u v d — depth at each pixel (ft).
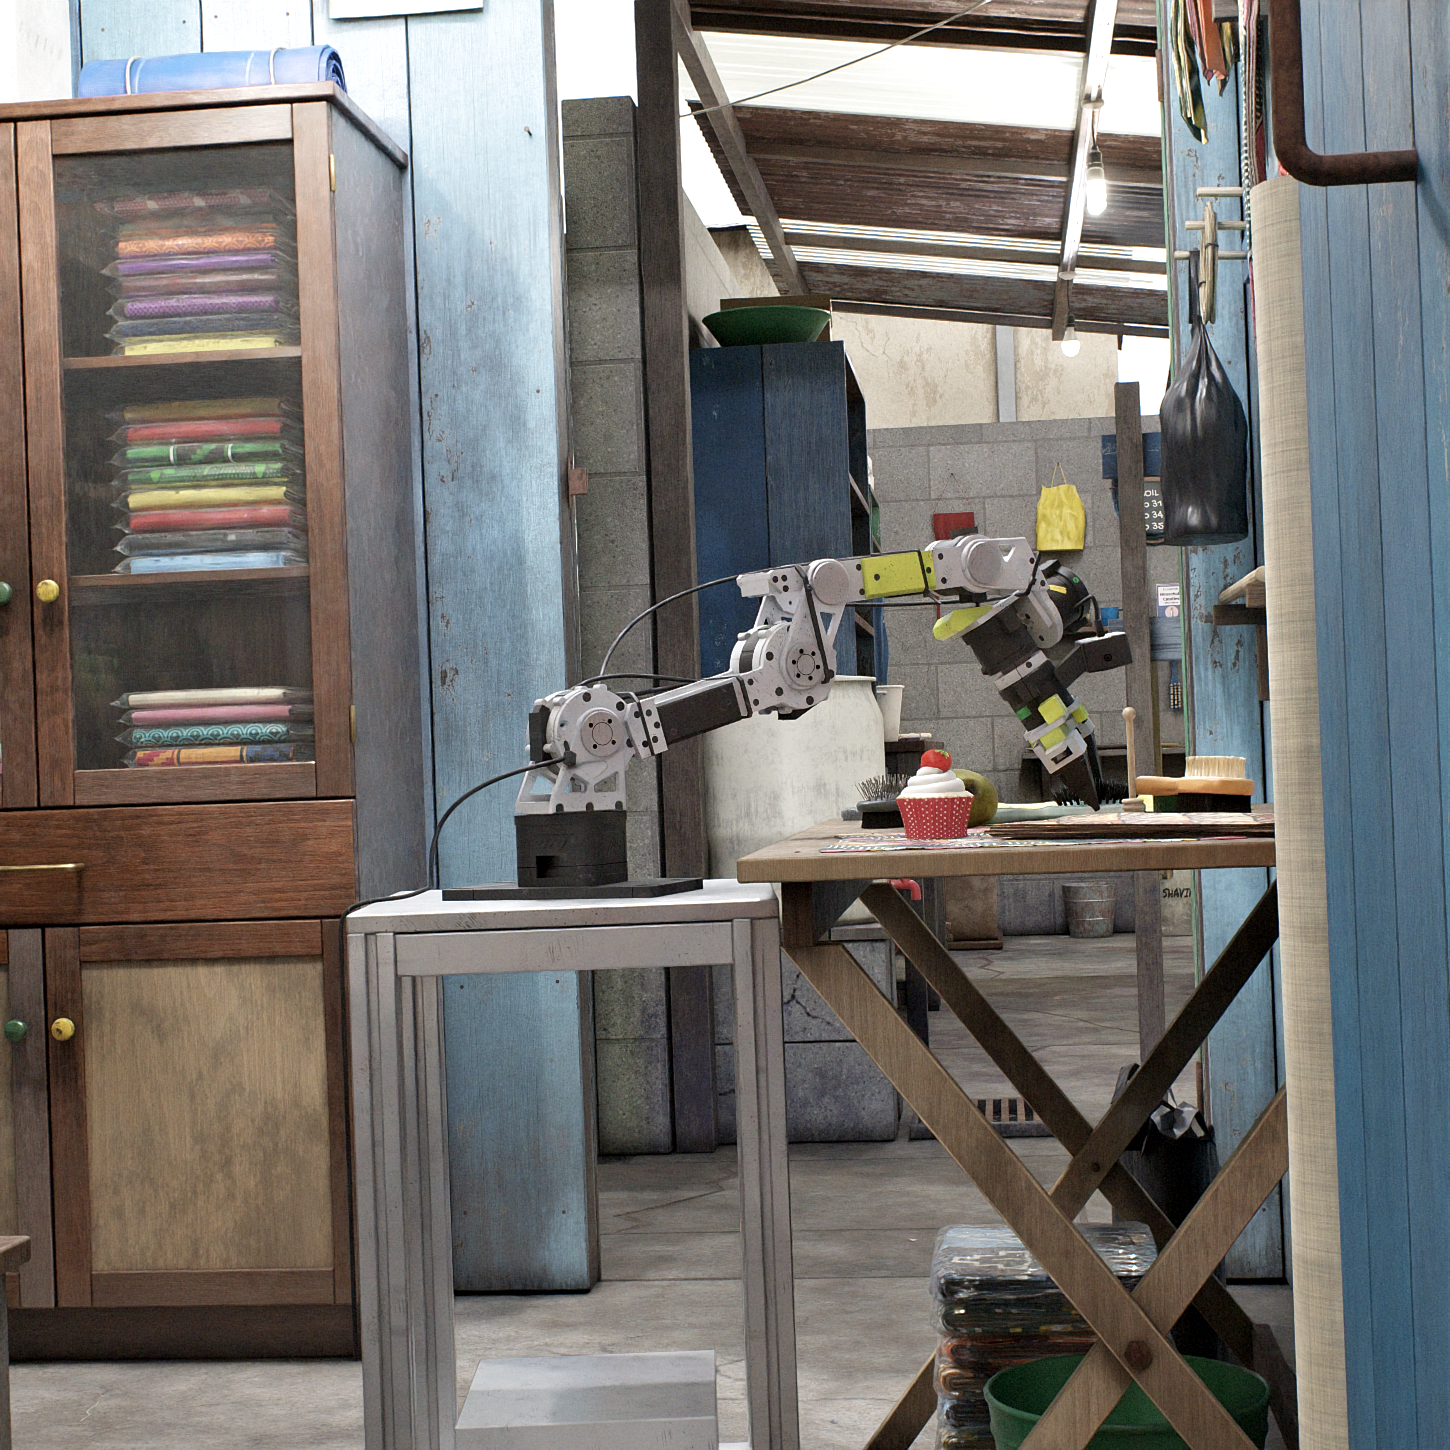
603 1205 14.768
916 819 7.118
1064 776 7.965
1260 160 8.020
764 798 16.933
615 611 16.627
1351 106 3.432
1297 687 5.046
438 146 12.427
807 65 22.730
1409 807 3.172
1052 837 6.826
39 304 11.212
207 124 11.130
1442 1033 2.994
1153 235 28.567
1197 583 12.002
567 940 6.751
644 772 16.598
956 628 8.036
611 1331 11.510
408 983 7.777
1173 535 11.133
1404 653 3.165
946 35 20.834
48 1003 11.187
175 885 11.125
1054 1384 7.580
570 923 6.746
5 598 11.118
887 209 28.496
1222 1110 11.973
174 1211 11.136
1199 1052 12.417
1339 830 3.841
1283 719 5.084
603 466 16.642
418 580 12.429
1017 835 6.776
